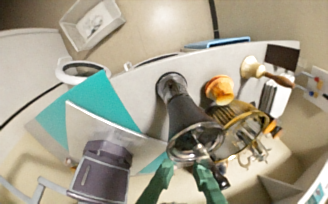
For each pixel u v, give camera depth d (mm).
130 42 923
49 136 327
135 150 380
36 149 324
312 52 148
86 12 650
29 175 209
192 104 136
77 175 204
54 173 381
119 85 249
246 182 367
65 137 333
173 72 235
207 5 769
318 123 162
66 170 484
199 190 96
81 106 262
